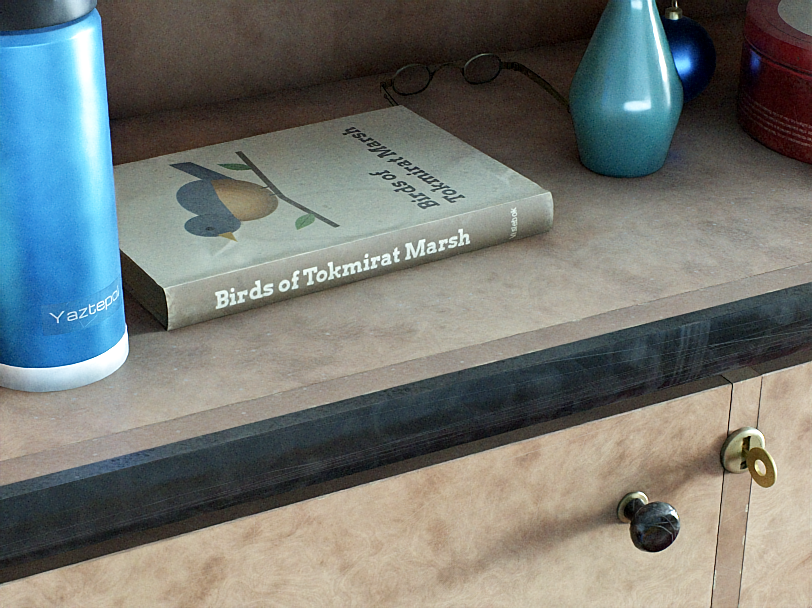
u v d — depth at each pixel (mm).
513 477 901
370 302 921
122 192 989
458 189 993
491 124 1149
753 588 1024
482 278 947
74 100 784
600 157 1063
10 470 776
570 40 1300
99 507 775
